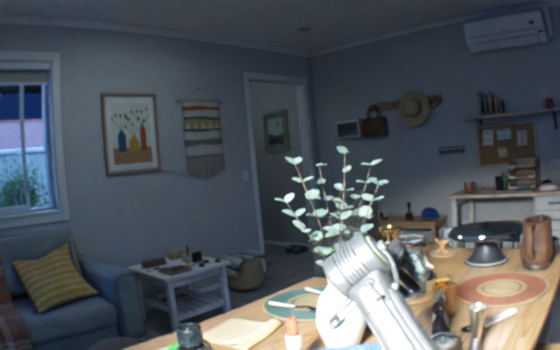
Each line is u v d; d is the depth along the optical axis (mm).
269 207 5920
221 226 4117
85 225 3091
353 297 541
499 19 3536
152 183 3585
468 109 4034
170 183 3722
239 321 1201
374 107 4724
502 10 3672
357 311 939
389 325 490
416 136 4436
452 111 4149
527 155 3648
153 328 3015
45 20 2864
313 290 1412
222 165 4157
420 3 3567
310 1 3395
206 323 1211
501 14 3699
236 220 4265
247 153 4438
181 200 3796
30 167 6162
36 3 2535
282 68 4927
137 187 3472
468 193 3594
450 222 4230
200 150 3969
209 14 3473
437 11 3811
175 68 3829
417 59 4359
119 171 3332
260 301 1388
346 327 921
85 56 3161
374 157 4792
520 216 3727
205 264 3196
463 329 958
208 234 3993
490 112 3723
